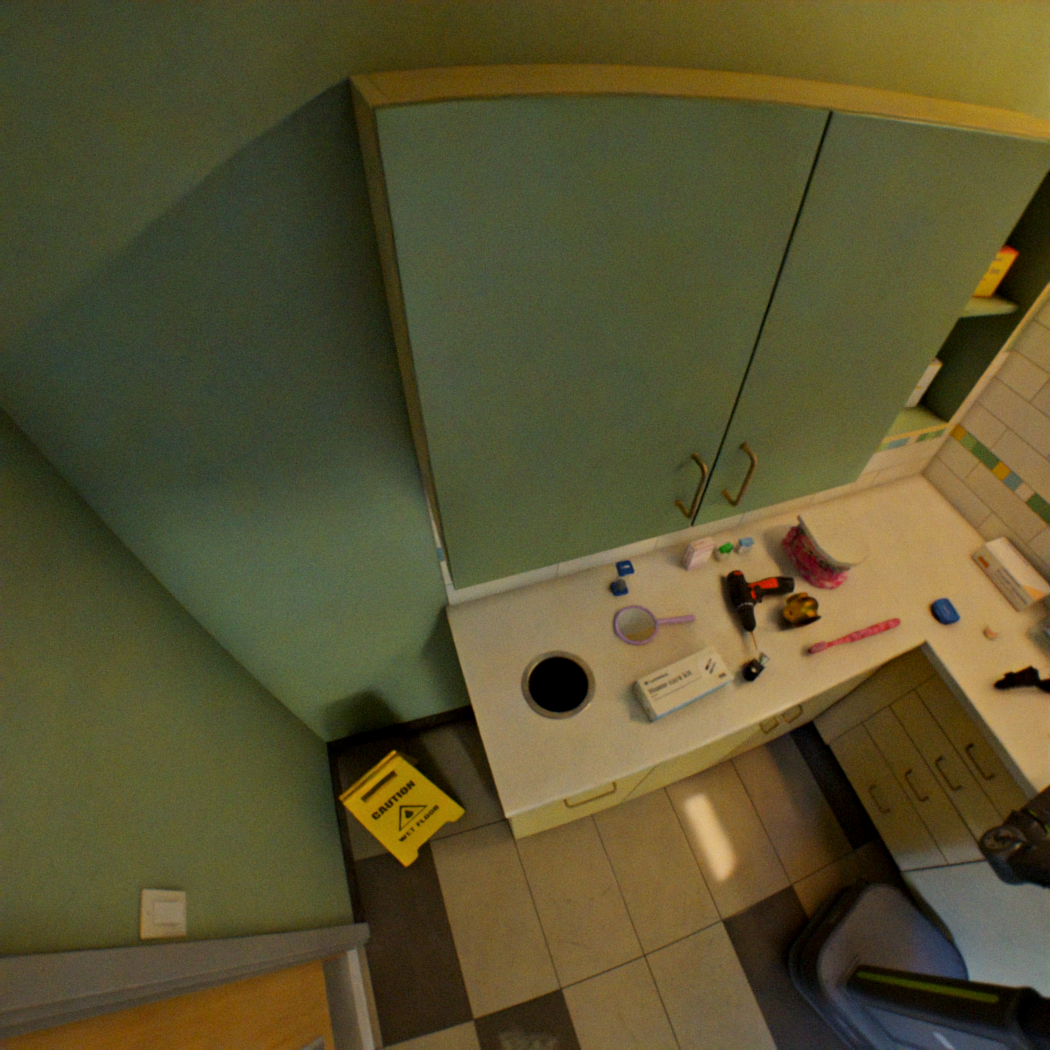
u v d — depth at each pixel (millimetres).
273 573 1043
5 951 395
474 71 431
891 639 1270
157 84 407
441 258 371
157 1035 611
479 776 1872
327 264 617
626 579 1399
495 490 600
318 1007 1138
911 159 401
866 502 1591
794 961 1370
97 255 502
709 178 375
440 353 438
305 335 683
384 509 1010
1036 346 1187
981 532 1496
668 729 1140
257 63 425
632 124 327
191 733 910
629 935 1521
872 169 401
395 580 1198
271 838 1109
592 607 1345
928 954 1242
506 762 1096
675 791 1829
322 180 535
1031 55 611
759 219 417
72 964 452
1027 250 734
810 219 429
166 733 823
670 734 1132
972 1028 796
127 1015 575
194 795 849
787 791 1807
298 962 1080
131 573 844
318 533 999
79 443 668
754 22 514
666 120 330
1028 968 1062
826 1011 1241
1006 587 1337
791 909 1545
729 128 345
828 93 452
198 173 482
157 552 886
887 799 1527
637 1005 1387
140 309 568
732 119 340
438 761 1905
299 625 1214
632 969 1454
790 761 1880
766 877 1618
